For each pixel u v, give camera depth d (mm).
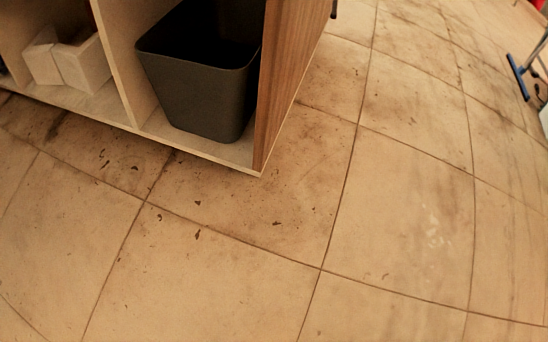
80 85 601
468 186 723
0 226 540
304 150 720
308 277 580
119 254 562
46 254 534
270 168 689
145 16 433
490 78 1033
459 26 1249
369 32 1021
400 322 544
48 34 580
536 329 519
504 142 838
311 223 635
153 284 543
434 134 798
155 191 636
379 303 562
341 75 867
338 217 647
